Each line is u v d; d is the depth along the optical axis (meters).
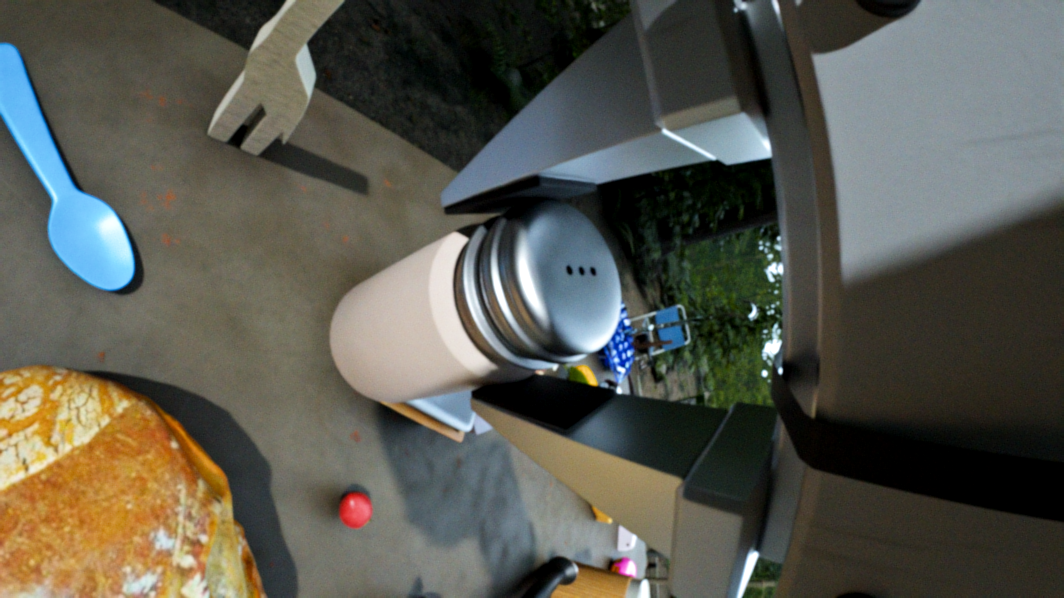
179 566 0.071
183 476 0.091
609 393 0.079
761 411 0.059
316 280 0.231
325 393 0.218
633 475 0.054
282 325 0.203
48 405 0.064
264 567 0.150
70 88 0.103
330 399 0.220
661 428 0.063
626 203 5.616
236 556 0.101
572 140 0.052
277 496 0.171
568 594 0.372
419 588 0.232
